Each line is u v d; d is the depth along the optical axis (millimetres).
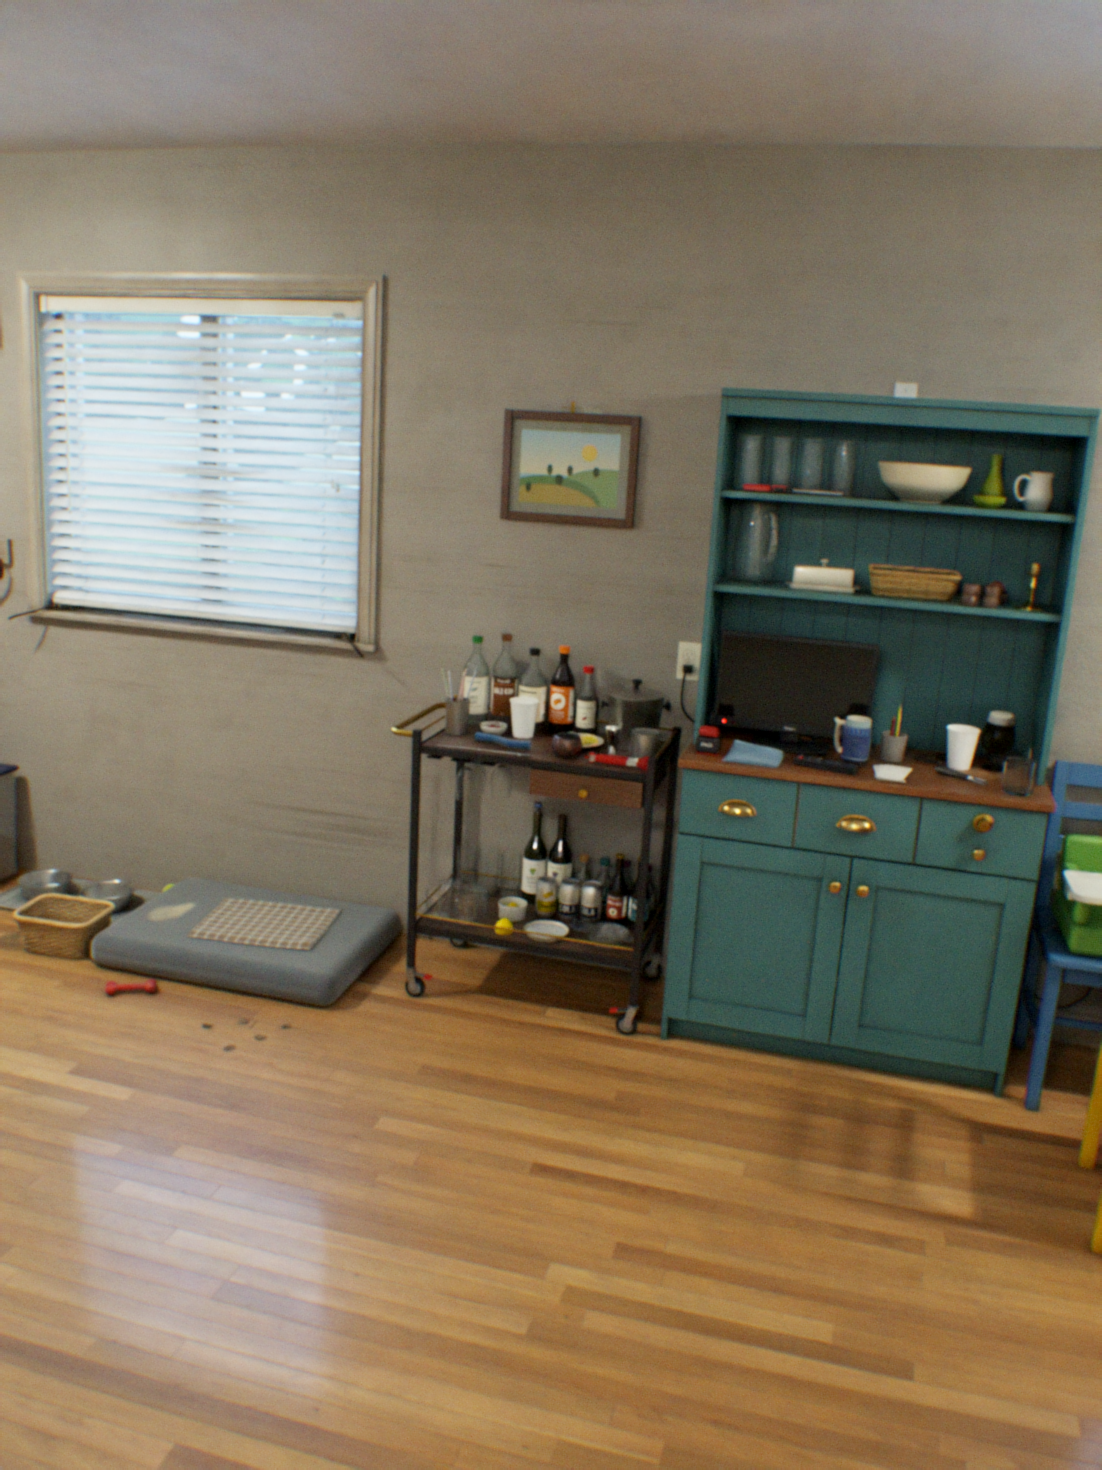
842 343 3405
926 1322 2442
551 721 3760
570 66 2728
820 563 3543
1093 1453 2120
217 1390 2170
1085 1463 2098
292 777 4180
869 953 3325
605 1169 2914
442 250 3647
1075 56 2417
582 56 2647
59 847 4513
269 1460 2026
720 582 3447
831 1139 3088
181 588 4187
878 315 3364
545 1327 2380
